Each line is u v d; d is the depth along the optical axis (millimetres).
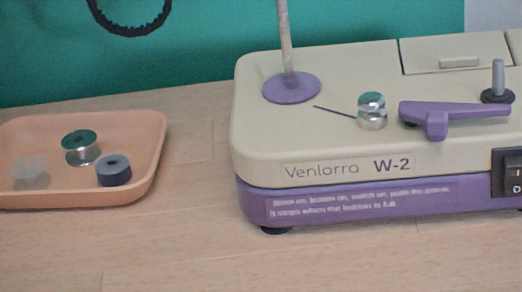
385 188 481
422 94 499
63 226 529
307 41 645
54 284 492
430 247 483
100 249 510
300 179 478
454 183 478
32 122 588
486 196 482
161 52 644
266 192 485
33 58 641
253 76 532
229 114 599
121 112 580
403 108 473
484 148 467
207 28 636
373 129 478
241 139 485
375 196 483
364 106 473
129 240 513
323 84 517
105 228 523
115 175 539
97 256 506
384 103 475
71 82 652
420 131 474
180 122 598
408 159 471
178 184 548
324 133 481
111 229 522
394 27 642
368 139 473
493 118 476
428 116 449
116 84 654
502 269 465
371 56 535
